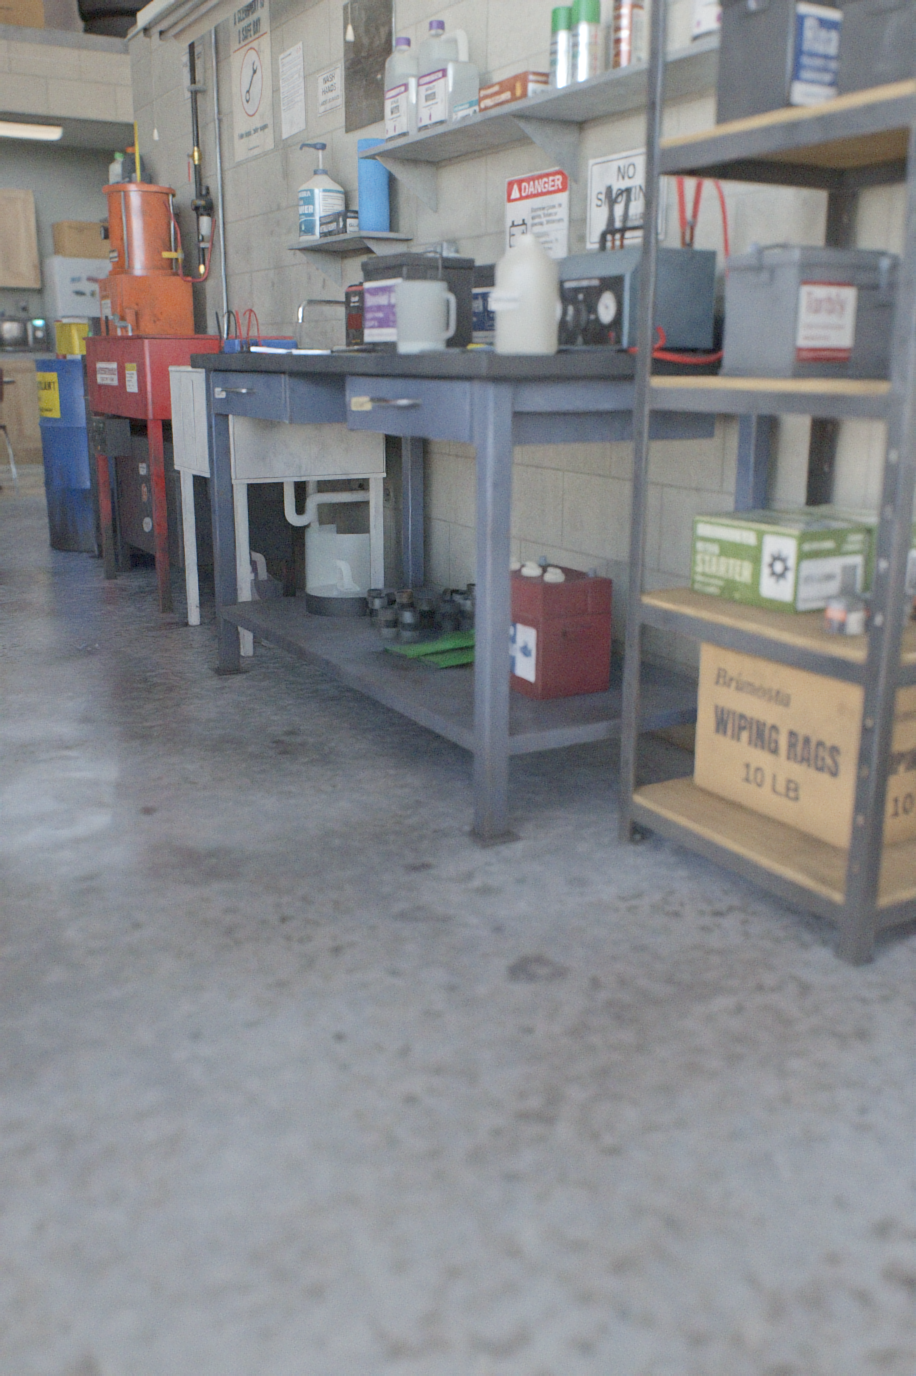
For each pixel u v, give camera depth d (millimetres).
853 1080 1584
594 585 2578
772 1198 1360
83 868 2229
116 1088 1559
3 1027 1700
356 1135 1467
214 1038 1675
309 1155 1430
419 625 3265
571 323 2473
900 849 2070
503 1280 1238
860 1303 1210
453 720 2442
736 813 2231
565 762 2825
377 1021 1719
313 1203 1349
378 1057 1631
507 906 2082
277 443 3690
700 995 1793
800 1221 1324
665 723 2514
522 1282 1235
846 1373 1126
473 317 3006
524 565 2759
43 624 4253
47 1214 1330
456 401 2233
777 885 2011
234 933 1980
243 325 5078
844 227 2295
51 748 2910
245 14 4652
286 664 3714
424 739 2990
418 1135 1468
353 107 3971
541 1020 1724
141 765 2791
